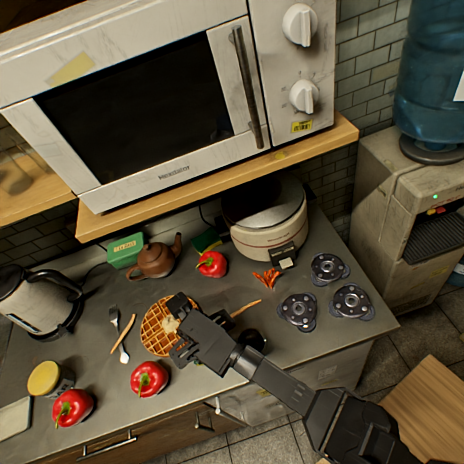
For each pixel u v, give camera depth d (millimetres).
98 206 498
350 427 429
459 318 1442
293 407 457
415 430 668
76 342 874
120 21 328
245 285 856
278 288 825
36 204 601
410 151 853
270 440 1325
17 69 334
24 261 1013
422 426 670
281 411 1235
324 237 891
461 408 673
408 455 397
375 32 763
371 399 1328
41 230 938
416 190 796
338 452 417
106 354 827
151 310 864
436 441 649
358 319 725
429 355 749
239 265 902
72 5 420
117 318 874
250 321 787
